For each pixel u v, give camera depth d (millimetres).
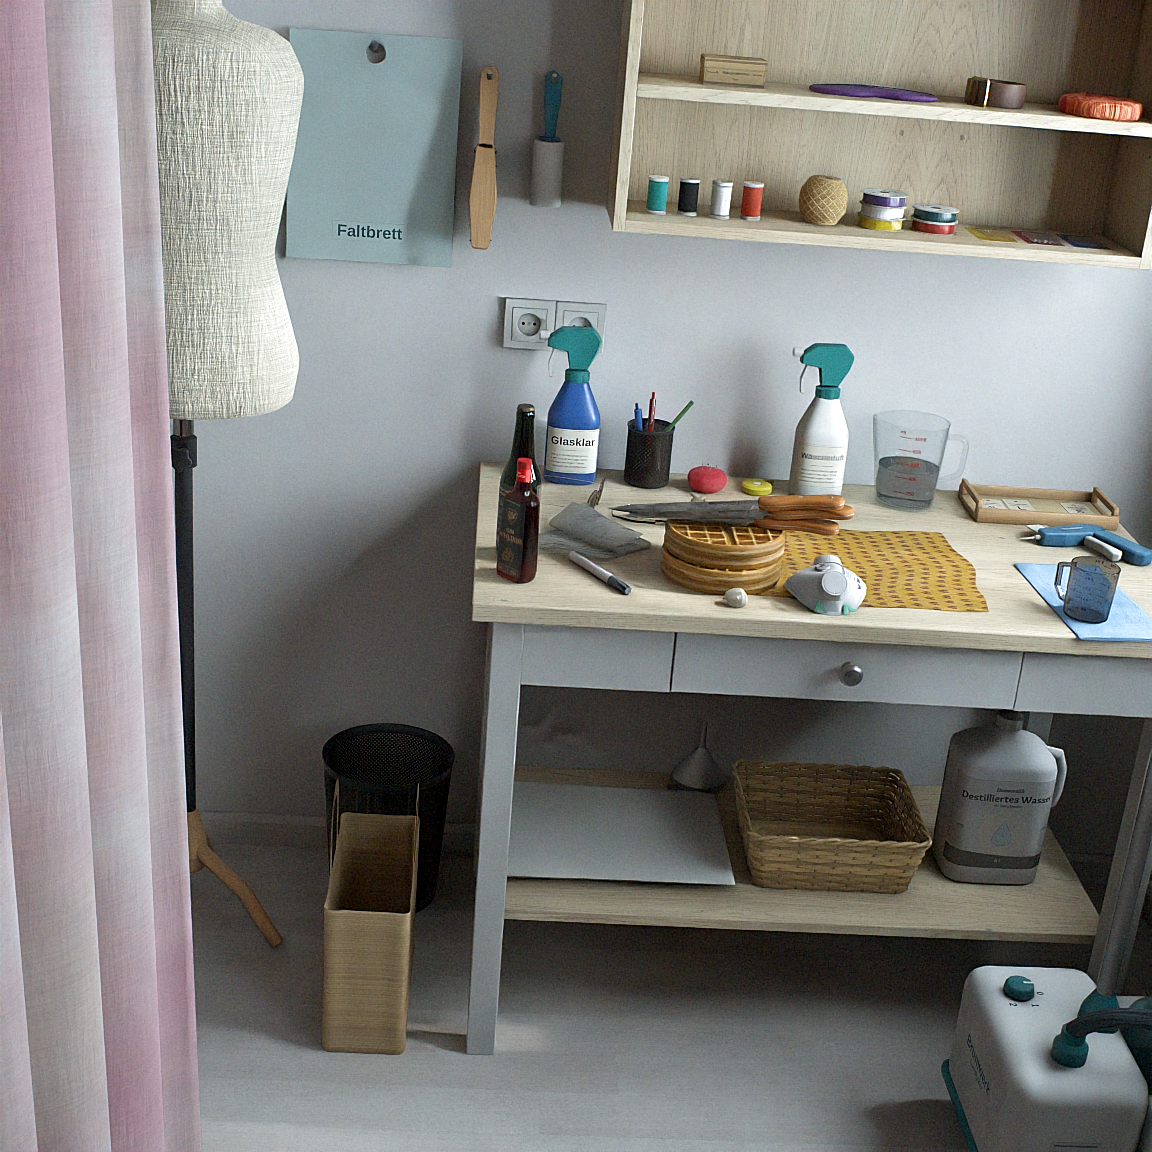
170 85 2304
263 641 3035
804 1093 2625
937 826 2834
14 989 877
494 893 2542
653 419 2853
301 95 2432
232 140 2365
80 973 1047
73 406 1059
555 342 2748
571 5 2645
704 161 2733
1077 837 3244
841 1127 2557
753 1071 2666
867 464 2946
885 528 2740
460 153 2725
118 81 1142
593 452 2805
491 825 2498
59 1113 1069
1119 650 2390
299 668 3057
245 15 2635
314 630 3030
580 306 2815
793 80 2689
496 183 2745
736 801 2886
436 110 2683
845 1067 2692
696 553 2420
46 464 923
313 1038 2660
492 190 2669
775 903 2681
